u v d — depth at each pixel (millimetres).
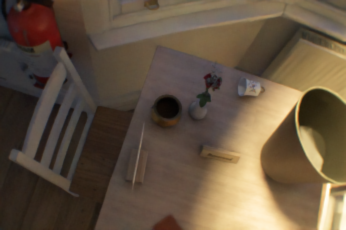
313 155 942
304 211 990
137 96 1684
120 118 1335
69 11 955
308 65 1381
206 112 1032
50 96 931
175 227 931
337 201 1565
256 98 1101
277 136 887
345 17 1183
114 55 1255
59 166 1120
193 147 1020
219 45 1467
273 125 1076
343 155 839
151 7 1065
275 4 1205
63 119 1070
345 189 1426
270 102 1103
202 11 1149
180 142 1021
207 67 1119
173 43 1317
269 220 970
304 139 964
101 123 1319
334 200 1565
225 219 958
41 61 974
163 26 1108
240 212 969
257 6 1189
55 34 922
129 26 1093
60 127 1061
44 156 994
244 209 973
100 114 1331
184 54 1126
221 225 951
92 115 1349
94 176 1247
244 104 1089
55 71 935
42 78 1089
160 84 1078
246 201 982
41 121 911
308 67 1403
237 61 1720
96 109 1340
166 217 937
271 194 998
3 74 1444
